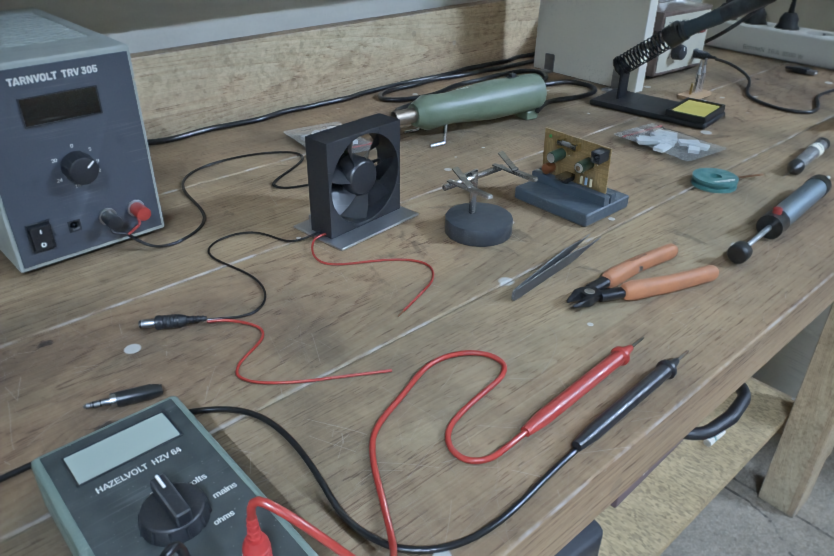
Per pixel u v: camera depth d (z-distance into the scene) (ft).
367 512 1.061
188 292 1.592
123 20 2.301
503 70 3.348
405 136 2.520
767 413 4.164
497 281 1.654
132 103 1.642
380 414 1.249
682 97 2.973
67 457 1.013
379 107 2.814
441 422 1.234
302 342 1.433
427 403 1.277
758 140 2.539
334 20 2.852
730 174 2.176
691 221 1.950
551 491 1.102
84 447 1.028
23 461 1.140
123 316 1.504
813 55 3.483
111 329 1.462
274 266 1.699
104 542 0.890
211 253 1.751
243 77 2.569
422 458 1.158
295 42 2.659
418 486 1.106
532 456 1.166
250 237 1.828
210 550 0.882
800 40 3.504
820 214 2.002
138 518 0.905
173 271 1.672
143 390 1.257
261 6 2.611
